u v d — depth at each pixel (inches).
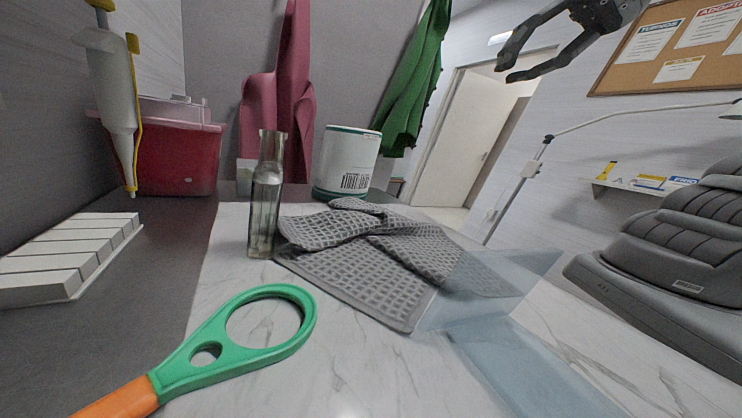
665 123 46.77
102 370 4.53
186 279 7.24
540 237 65.18
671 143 46.01
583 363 6.34
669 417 5.25
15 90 7.72
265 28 29.94
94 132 11.96
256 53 30.86
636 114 50.26
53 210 9.55
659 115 47.48
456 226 103.00
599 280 16.08
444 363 5.69
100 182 12.68
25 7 7.93
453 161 117.57
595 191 53.42
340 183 16.17
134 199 12.31
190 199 13.48
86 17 10.95
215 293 6.73
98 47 7.27
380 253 10.33
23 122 8.06
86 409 3.57
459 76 97.26
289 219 11.05
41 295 5.53
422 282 8.68
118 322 5.53
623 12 10.33
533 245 66.64
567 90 61.17
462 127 108.93
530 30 11.23
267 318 6.17
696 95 43.70
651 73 48.40
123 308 5.92
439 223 16.19
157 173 12.43
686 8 44.88
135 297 6.30
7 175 7.59
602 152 54.74
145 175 12.28
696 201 14.28
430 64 34.13
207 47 28.78
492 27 80.62
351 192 16.60
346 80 36.70
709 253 13.00
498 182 76.43
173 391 4.06
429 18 33.01
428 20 33.11
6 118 7.47
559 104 62.59
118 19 13.68
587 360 6.46
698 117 43.41
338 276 8.24
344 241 10.51
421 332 6.51
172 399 4.17
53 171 9.45
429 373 5.38
